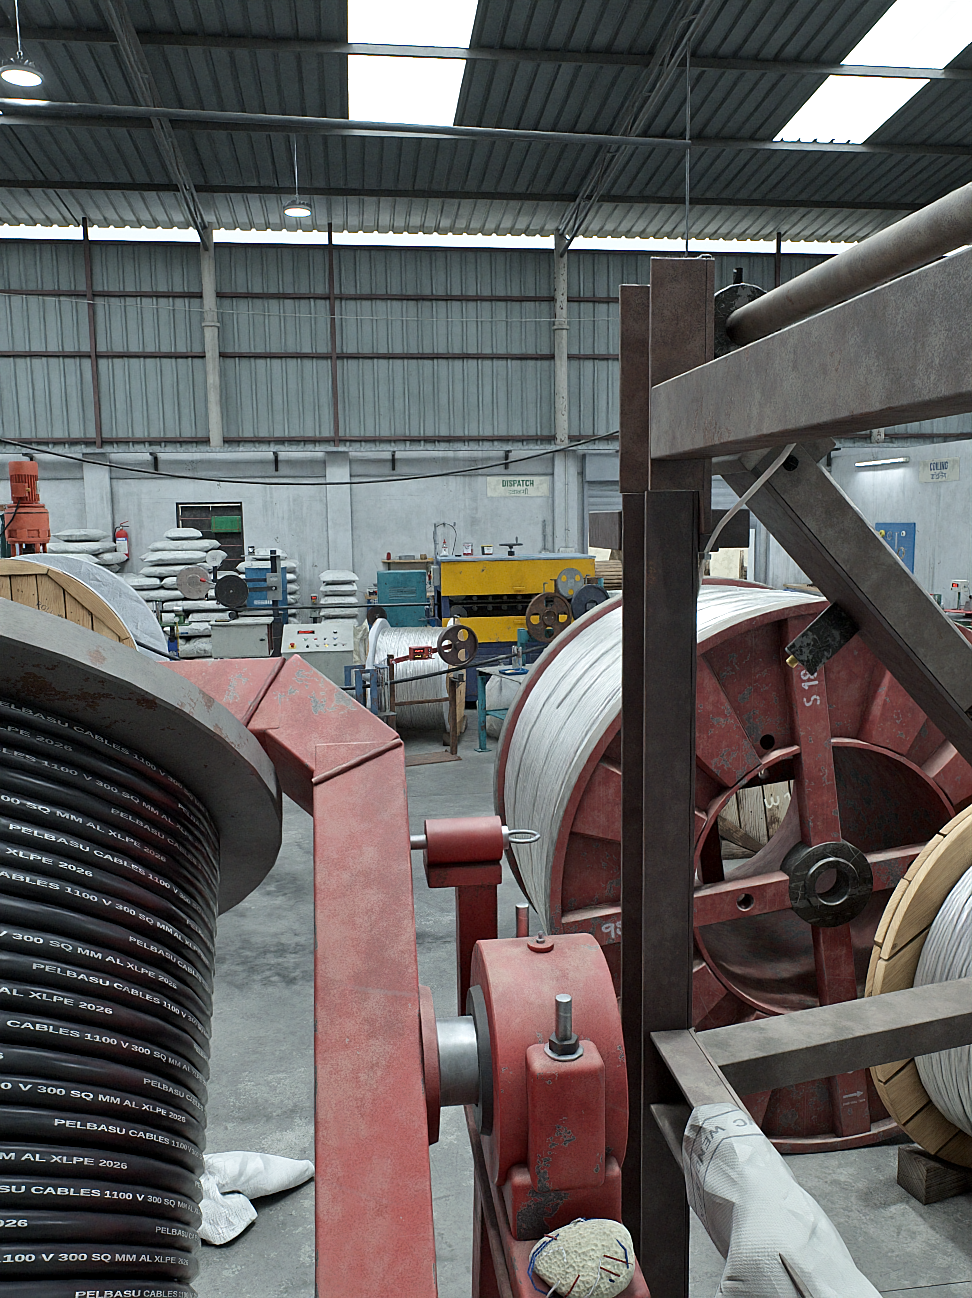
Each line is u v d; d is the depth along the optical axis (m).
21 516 7.067
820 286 1.118
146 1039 1.028
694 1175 1.230
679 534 1.379
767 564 14.122
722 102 10.208
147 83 9.186
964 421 14.566
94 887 1.018
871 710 2.783
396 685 8.105
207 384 12.943
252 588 9.693
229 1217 2.574
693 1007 2.801
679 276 1.317
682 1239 1.517
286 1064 3.413
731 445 1.086
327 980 1.152
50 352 12.784
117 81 9.468
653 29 8.850
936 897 2.586
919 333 0.704
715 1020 2.878
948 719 1.729
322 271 13.160
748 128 10.747
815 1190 2.736
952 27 8.925
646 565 1.378
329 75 9.463
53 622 1.006
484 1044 1.126
